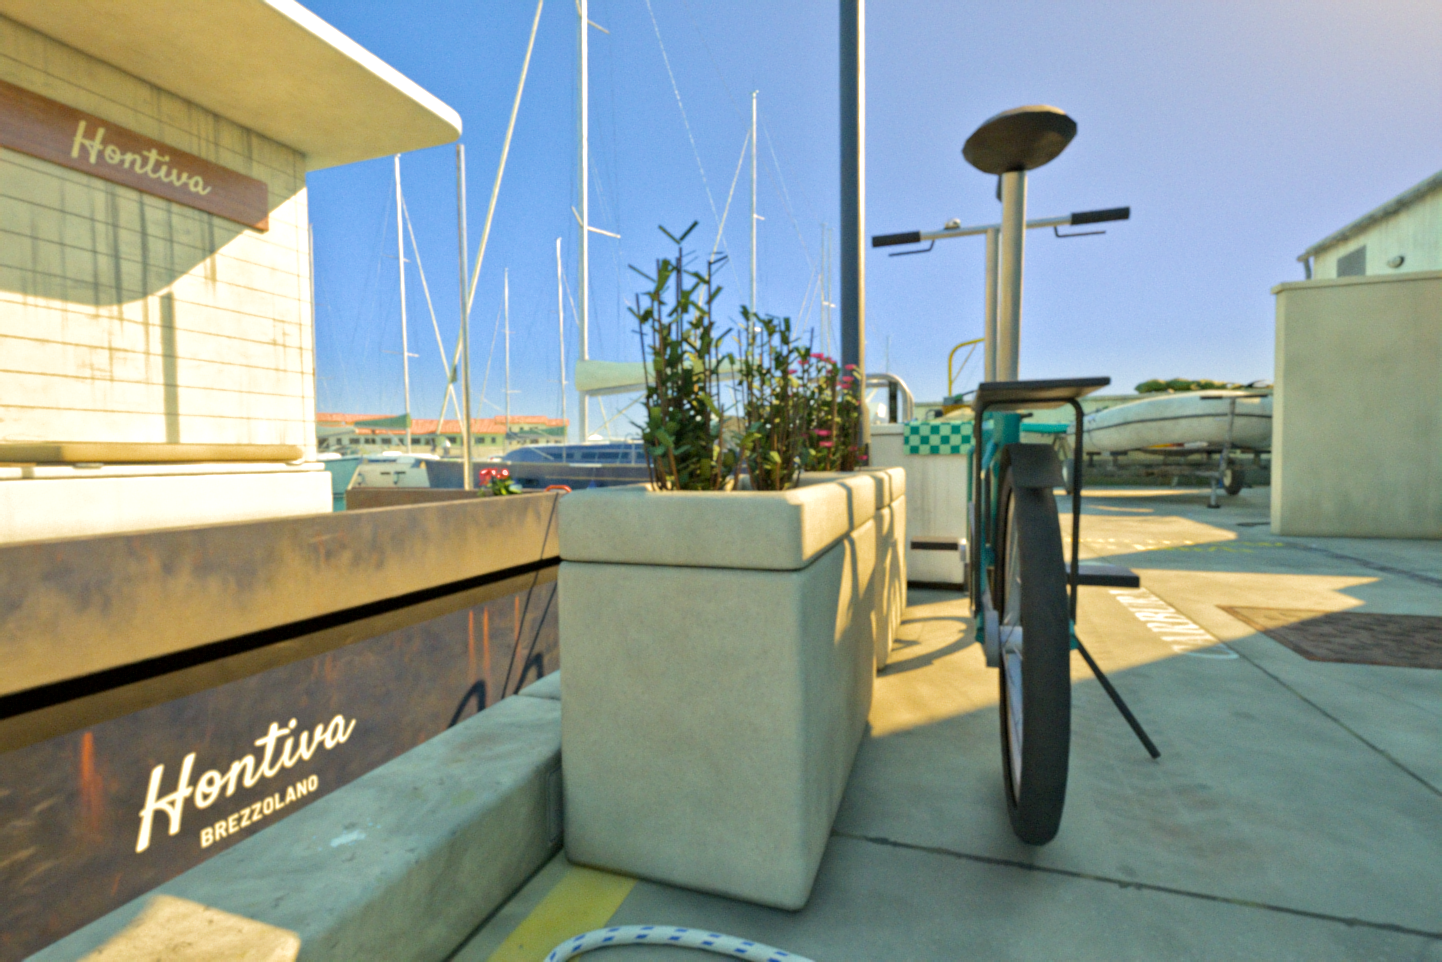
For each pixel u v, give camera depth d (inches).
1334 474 136.34
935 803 34.31
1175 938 24.57
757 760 26.10
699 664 26.72
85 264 104.87
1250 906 26.24
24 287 97.99
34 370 99.07
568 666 28.71
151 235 113.47
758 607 25.82
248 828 70.94
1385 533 134.07
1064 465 291.89
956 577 86.57
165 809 63.39
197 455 69.64
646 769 27.70
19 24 97.39
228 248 125.53
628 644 27.72
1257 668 54.94
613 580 27.82
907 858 29.66
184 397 118.40
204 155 121.48
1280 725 43.49
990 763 38.67
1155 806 33.75
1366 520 134.97
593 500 28.05
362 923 20.28
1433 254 255.23
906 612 76.03
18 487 55.04
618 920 25.90
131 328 110.75
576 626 28.49
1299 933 24.74
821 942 24.60
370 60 110.94
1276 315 141.23
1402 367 132.10
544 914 26.25
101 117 106.79
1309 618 70.74
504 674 111.20
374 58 111.74
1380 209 277.12
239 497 72.08
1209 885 27.55
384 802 25.84
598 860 28.63
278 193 134.79
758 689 25.96
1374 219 282.32
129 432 110.51
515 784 27.53
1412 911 25.83
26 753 53.78
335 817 24.79
